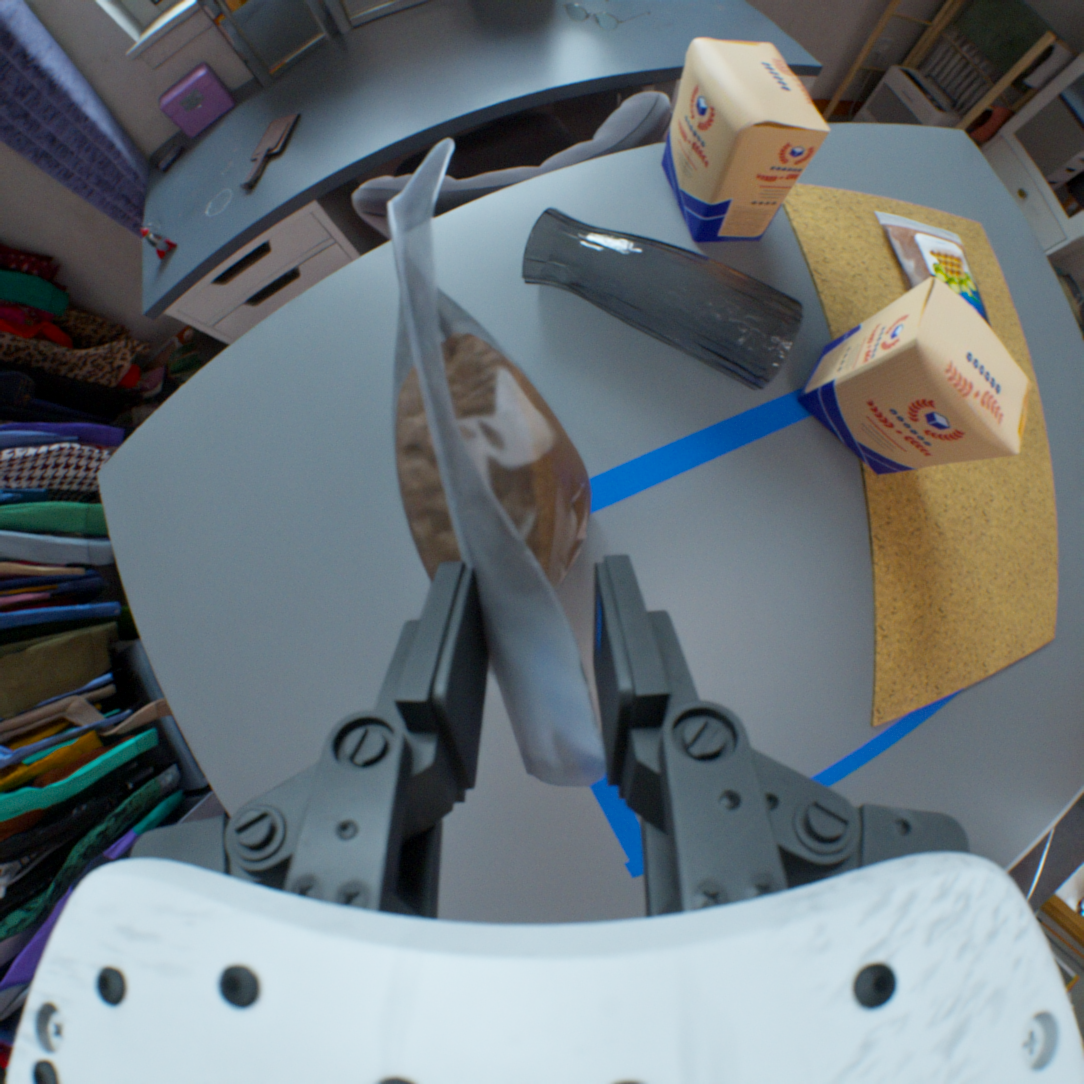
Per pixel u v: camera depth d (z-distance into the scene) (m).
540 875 0.360
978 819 0.325
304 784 0.053
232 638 0.368
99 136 0.325
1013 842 0.320
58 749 0.387
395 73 0.476
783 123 0.170
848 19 0.539
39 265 0.466
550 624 0.078
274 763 0.372
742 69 0.164
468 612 0.084
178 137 0.508
